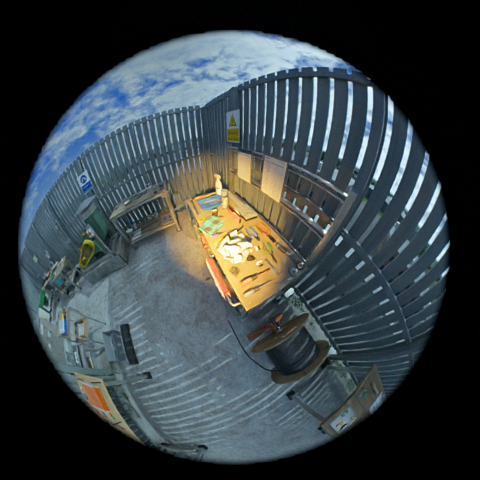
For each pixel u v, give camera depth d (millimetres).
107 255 1421
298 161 683
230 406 576
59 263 763
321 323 987
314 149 520
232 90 555
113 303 1262
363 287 517
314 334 1085
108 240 1665
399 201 176
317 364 467
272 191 824
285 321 1247
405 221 168
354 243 525
